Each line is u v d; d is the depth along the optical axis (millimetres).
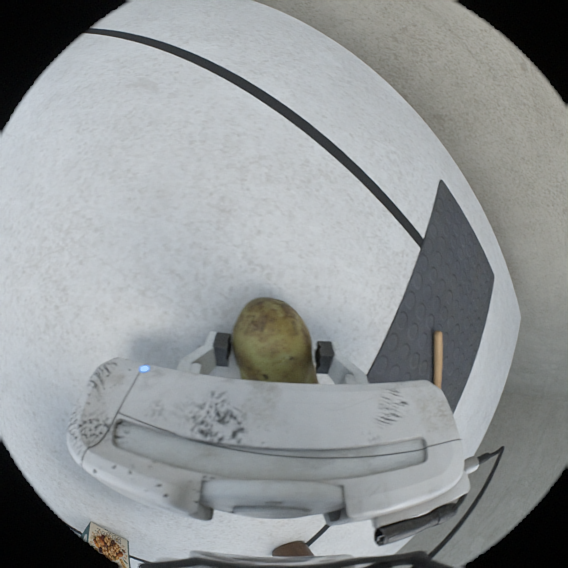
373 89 259
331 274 216
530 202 337
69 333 124
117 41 107
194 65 159
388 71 315
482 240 370
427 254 274
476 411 384
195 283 169
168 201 160
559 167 198
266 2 225
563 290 400
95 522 89
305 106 210
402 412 102
